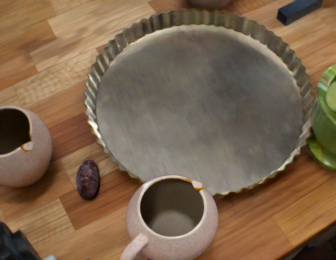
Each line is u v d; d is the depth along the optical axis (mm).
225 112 564
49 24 648
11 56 617
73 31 639
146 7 662
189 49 617
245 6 664
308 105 553
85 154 536
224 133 548
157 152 535
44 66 606
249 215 496
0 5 675
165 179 457
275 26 643
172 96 576
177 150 537
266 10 660
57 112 567
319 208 498
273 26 643
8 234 343
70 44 626
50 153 482
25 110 469
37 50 622
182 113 563
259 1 670
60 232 485
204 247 416
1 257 307
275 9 662
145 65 603
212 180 516
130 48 618
